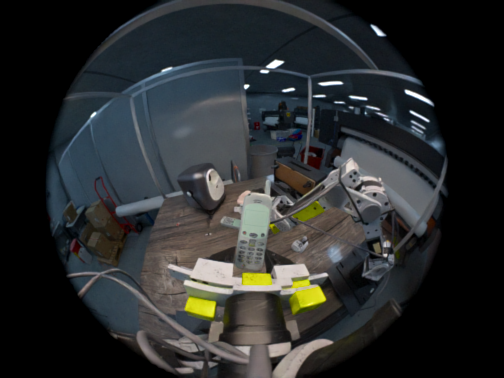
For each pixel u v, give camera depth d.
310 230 0.493
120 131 0.741
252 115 7.719
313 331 0.122
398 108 1.554
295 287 0.093
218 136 1.168
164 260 0.394
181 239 0.501
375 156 0.864
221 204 0.710
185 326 0.152
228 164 1.367
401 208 0.480
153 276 0.315
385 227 0.922
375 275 0.134
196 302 0.075
